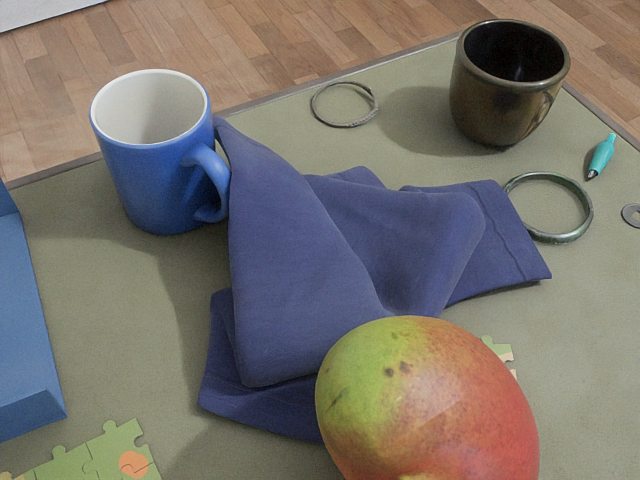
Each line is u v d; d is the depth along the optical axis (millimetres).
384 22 1905
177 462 367
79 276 444
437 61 607
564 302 441
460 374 277
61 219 475
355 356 278
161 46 1804
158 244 463
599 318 434
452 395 269
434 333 291
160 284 442
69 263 451
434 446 261
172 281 444
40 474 359
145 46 1802
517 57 535
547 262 462
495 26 518
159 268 450
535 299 442
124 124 455
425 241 406
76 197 489
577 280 453
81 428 378
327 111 558
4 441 371
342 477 364
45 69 1727
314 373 394
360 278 389
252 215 400
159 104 458
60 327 419
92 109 410
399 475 265
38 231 468
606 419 390
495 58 541
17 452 368
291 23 1890
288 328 365
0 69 1722
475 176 514
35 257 453
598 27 1918
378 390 263
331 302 373
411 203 431
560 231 481
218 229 473
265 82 1718
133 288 439
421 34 1872
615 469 371
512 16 1943
